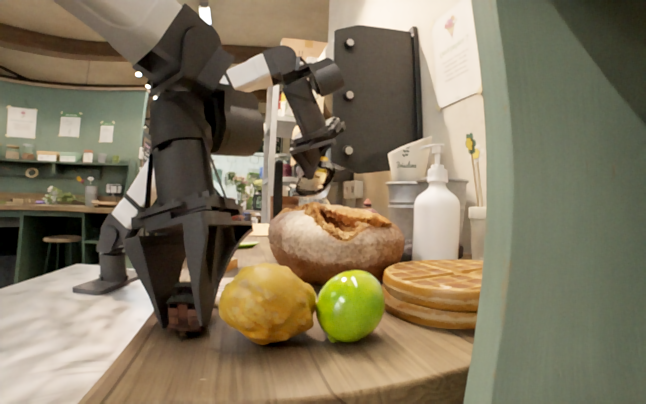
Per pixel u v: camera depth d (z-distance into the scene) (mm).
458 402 186
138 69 281
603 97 162
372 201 1411
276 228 484
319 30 3511
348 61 972
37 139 2622
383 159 991
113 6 214
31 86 2622
